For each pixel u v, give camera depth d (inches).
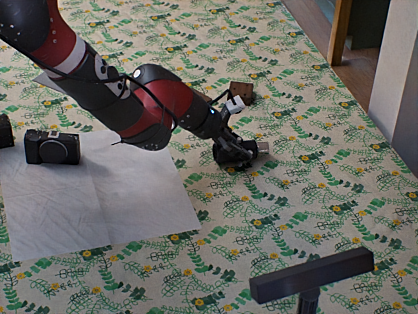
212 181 73.83
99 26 94.50
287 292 41.54
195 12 97.92
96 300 62.52
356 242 68.43
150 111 64.70
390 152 78.10
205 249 67.12
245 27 95.59
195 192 72.58
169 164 75.42
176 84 68.04
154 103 65.29
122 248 66.88
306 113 82.59
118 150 76.78
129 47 91.19
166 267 65.41
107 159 75.68
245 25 95.95
